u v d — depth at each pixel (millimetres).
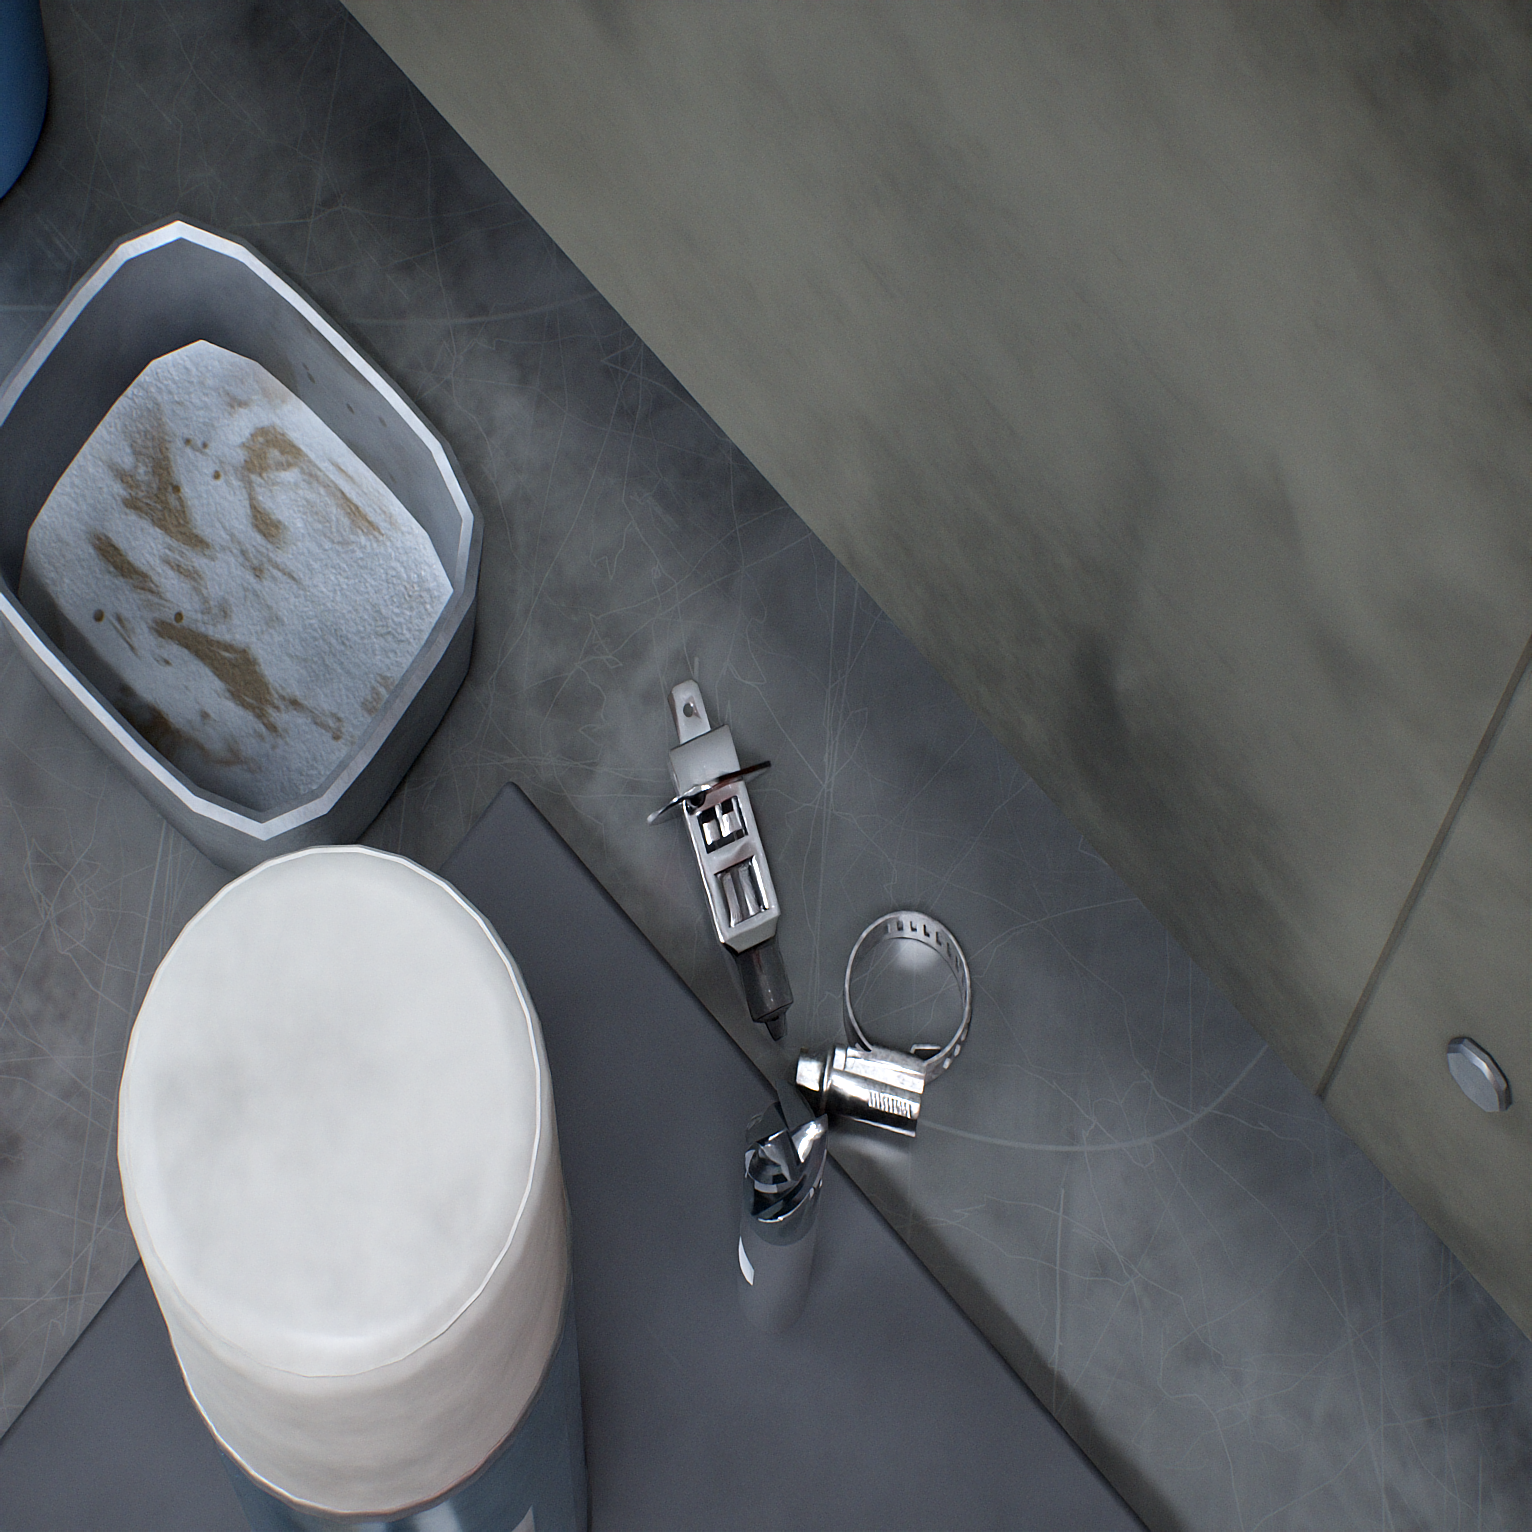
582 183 605
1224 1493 605
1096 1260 616
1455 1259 617
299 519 647
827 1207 565
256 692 637
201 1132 378
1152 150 446
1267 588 494
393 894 386
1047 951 631
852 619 647
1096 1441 607
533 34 582
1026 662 578
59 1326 607
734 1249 563
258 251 629
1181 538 506
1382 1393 611
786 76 516
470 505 616
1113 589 534
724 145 549
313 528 646
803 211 540
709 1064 571
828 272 547
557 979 574
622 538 651
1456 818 492
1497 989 512
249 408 652
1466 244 402
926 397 546
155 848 632
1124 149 451
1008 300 503
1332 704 499
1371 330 430
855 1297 561
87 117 672
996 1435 556
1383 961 540
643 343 661
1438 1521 605
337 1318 373
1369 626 477
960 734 642
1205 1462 606
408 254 665
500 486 653
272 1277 374
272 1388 375
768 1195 509
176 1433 552
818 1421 556
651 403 658
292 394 652
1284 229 432
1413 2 382
